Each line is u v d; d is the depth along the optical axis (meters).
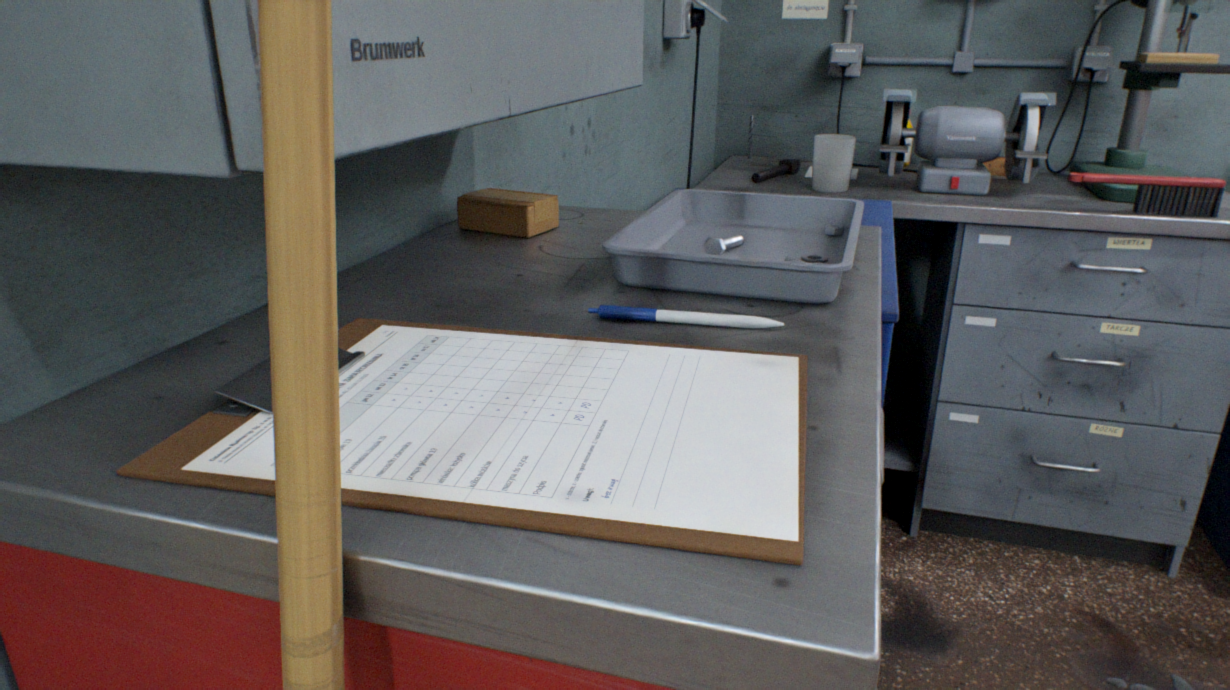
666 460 0.407
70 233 0.480
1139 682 1.646
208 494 0.382
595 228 0.890
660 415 0.455
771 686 0.303
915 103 2.271
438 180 0.888
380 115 0.416
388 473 0.394
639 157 1.662
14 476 0.396
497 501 0.371
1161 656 1.714
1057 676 1.660
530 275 0.721
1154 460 1.860
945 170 1.878
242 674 0.405
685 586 0.321
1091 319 1.797
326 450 0.315
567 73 0.661
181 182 0.554
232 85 0.336
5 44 0.361
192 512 0.368
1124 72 2.110
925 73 2.239
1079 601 1.878
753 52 2.344
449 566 0.332
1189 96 2.089
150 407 0.468
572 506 0.368
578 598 0.315
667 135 1.873
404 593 0.339
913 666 1.684
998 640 1.757
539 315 0.621
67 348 0.486
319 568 0.322
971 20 2.147
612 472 0.396
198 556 0.367
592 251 0.799
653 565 0.334
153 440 0.431
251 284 0.629
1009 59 2.155
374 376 0.503
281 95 0.283
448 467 0.400
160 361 0.532
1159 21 1.934
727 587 0.321
